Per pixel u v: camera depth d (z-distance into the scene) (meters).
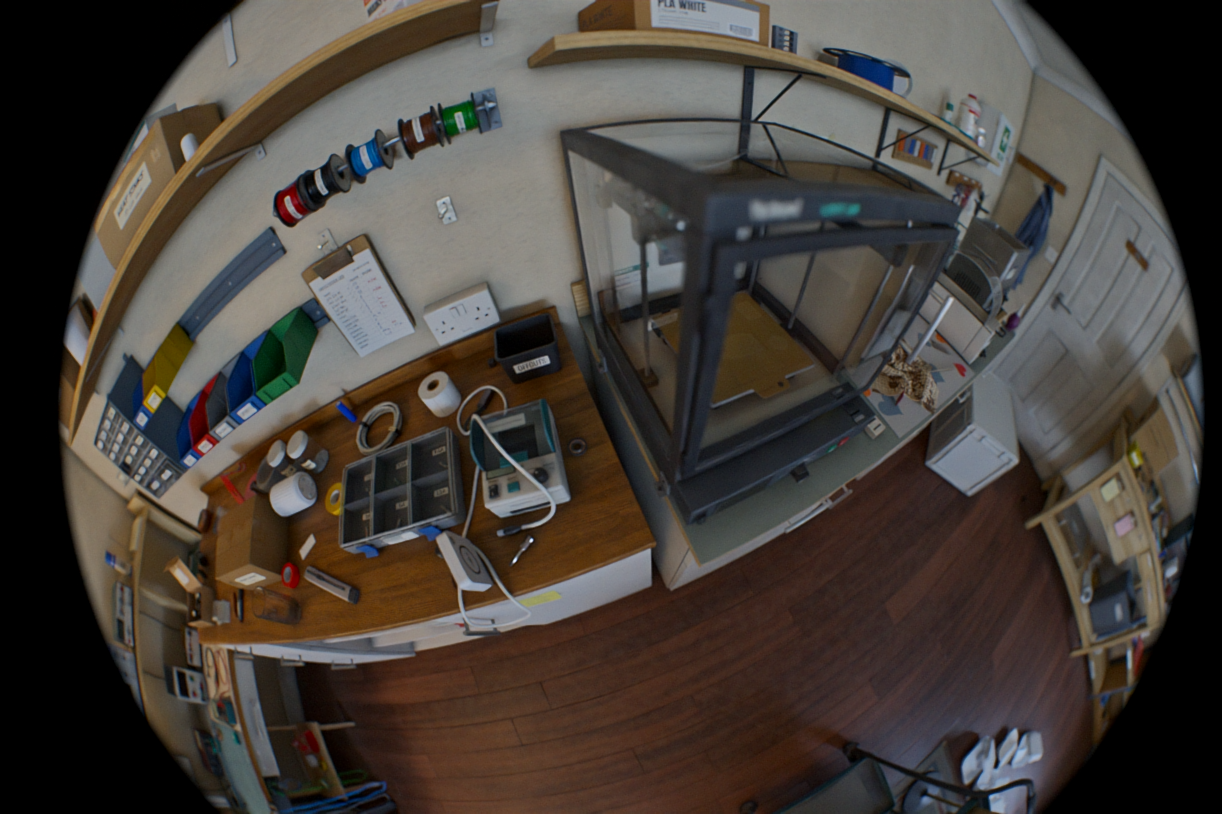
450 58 0.259
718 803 0.664
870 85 0.286
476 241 0.542
